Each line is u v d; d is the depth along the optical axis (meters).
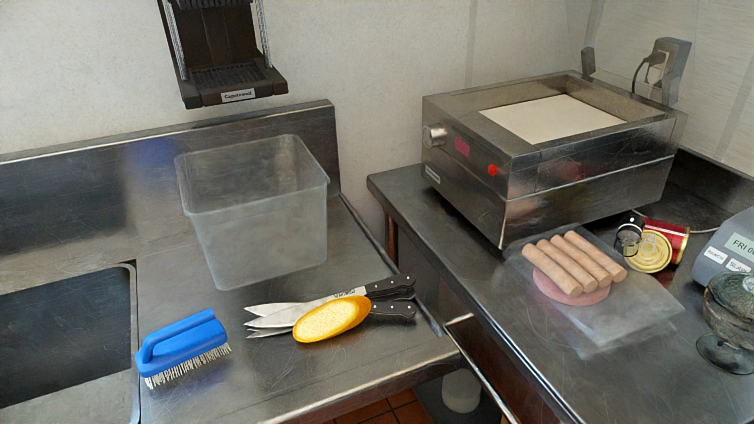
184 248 1.174
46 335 1.140
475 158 1.084
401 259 1.687
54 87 1.030
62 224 1.101
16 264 1.104
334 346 0.910
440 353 0.875
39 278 1.094
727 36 1.165
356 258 1.126
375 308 0.951
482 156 1.056
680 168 1.319
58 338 1.156
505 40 1.416
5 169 1.001
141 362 0.834
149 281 1.076
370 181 1.410
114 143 1.062
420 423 1.770
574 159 1.032
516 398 0.946
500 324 0.929
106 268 1.117
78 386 1.230
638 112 1.188
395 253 1.535
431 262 1.143
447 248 1.129
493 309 0.962
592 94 1.306
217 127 1.132
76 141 1.067
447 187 1.241
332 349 0.904
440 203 1.291
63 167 1.043
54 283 1.086
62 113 1.059
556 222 1.113
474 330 1.044
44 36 0.980
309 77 1.238
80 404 1.193
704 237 1.140
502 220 1.045
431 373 0.871
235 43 1.117
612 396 0.793
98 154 1.058
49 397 1.207
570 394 0.798
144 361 0.830
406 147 1.463
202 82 0.948
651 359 0.852
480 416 1.507
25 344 1.130
